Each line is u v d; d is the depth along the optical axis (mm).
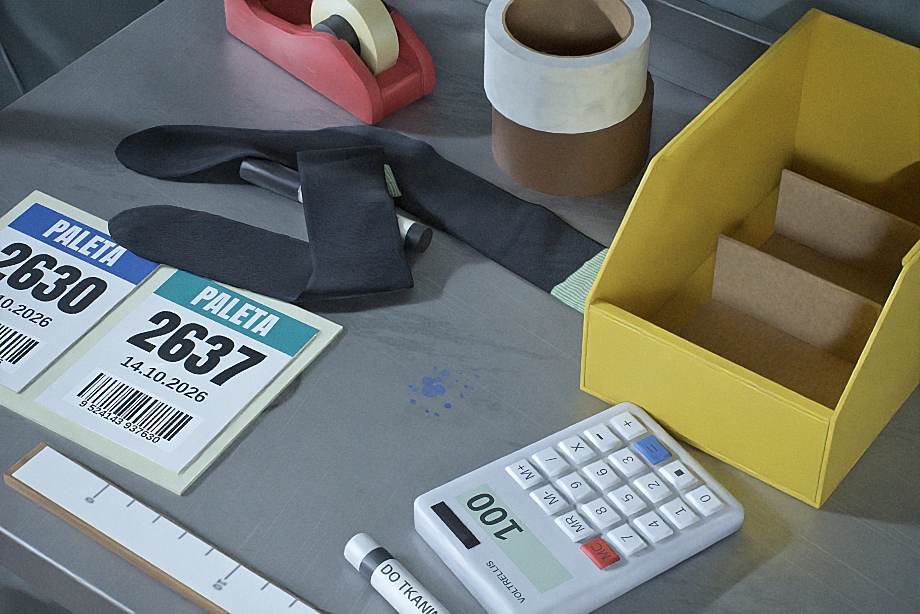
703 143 1093
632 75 1183
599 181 1217
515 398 1094
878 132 1172
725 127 1110
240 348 1118
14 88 1851
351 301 1152
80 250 1180
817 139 1204
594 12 1230
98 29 1715
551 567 981
